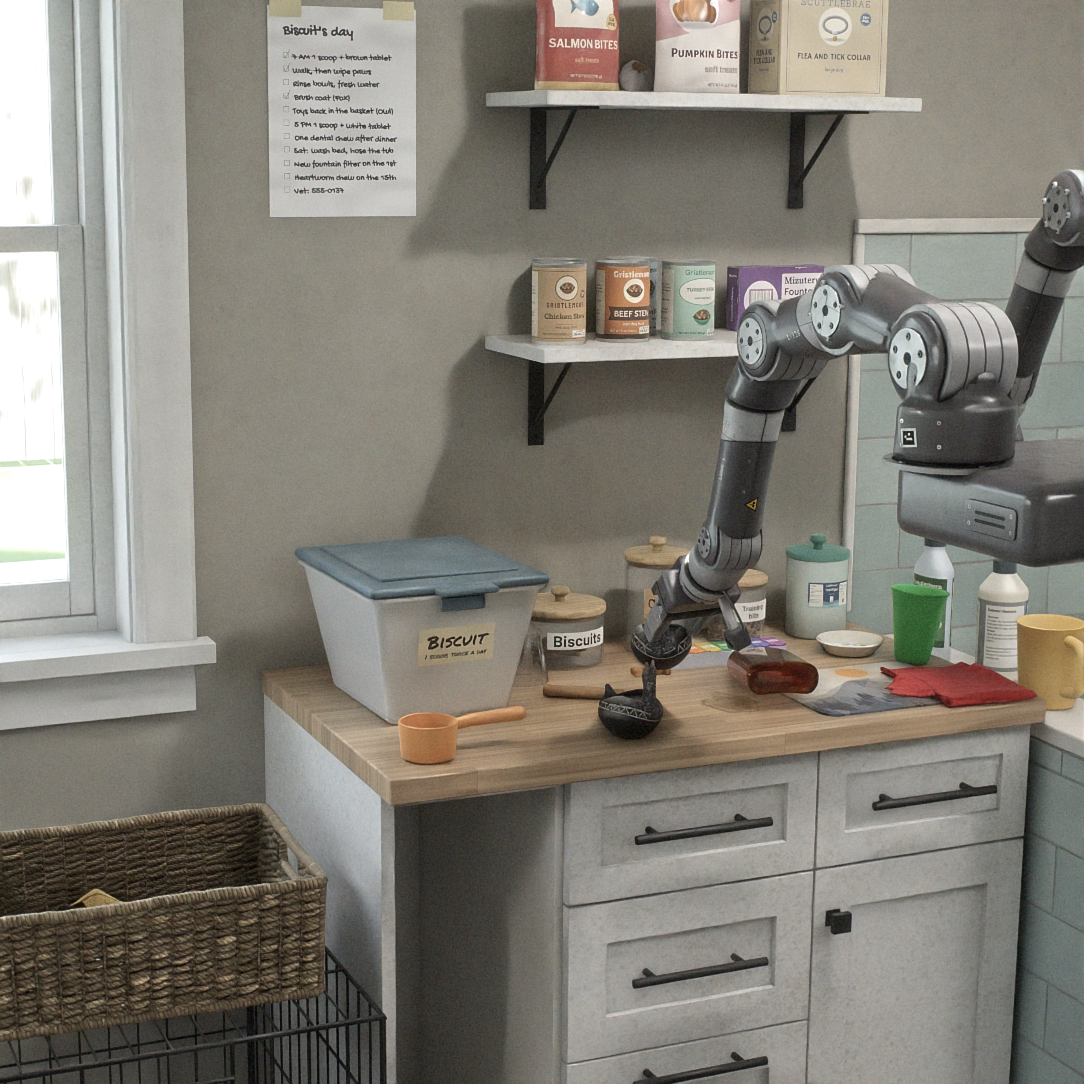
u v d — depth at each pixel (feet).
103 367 9.104
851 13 9.397
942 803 8.969
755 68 9.550
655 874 8.401
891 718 8.653
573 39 8.949
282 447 9.216
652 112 9.660
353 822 8.255
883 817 8.852
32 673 8.786
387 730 8.413
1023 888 9.279
